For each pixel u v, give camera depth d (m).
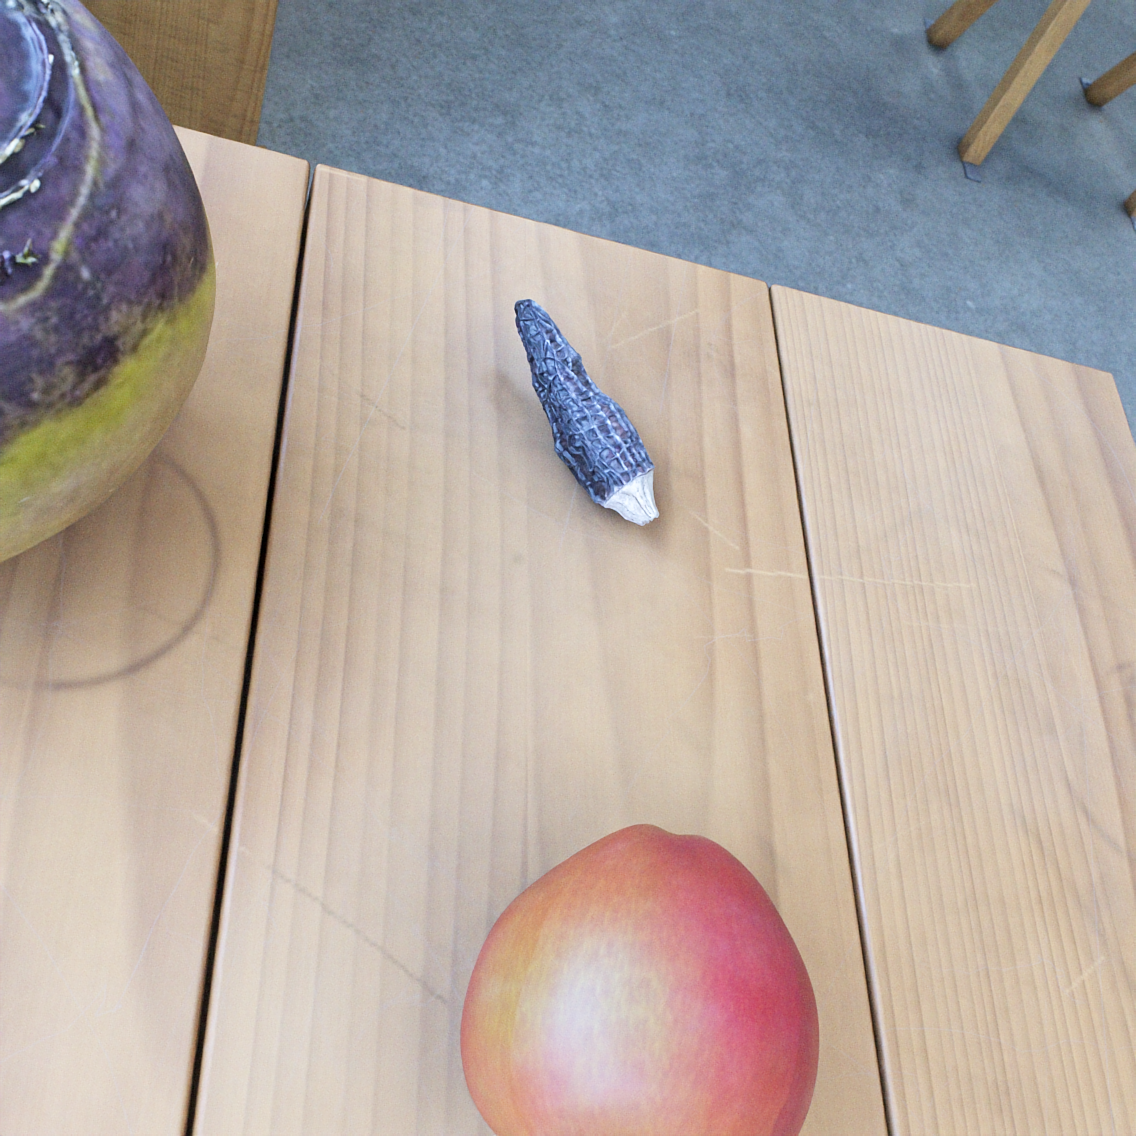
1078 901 0.304
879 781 0.298
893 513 0.348
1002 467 0.378
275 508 0.268
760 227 1.669
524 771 0.261
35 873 0.213
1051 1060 0.278
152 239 0.175
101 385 0.169
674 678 0.288
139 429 0.183
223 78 1.115
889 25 2.102
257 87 1.126
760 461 0.336
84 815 0.221
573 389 0.295
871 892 0.281
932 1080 0.263
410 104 1.505
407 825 0.244
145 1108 0.202
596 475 0.293
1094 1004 0.291
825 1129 0.248
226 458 0.269
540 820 0.256
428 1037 0.226
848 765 0.296
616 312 0.343
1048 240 1.960
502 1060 0.184
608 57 1.722
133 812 0.224
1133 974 0.300
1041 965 0.290
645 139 1.662
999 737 0.321
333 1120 0.212
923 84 2.047
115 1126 0.199
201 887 0.223
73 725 0.228
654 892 0.193
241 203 0.307
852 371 0.372
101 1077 0.202
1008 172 2.016
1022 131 2.106
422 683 0.261
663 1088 0.176
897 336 0.390
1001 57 2.212
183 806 0.228
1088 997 0.291
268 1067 0.212
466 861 0.245
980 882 0.295
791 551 0.324
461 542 0.283
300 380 0.287
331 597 0.262
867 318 0.388
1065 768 0.325
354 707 0.252
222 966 0.218
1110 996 0.294
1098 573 0.372
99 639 0.238
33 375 0.159
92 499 0.186
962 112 2.054
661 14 1.831
